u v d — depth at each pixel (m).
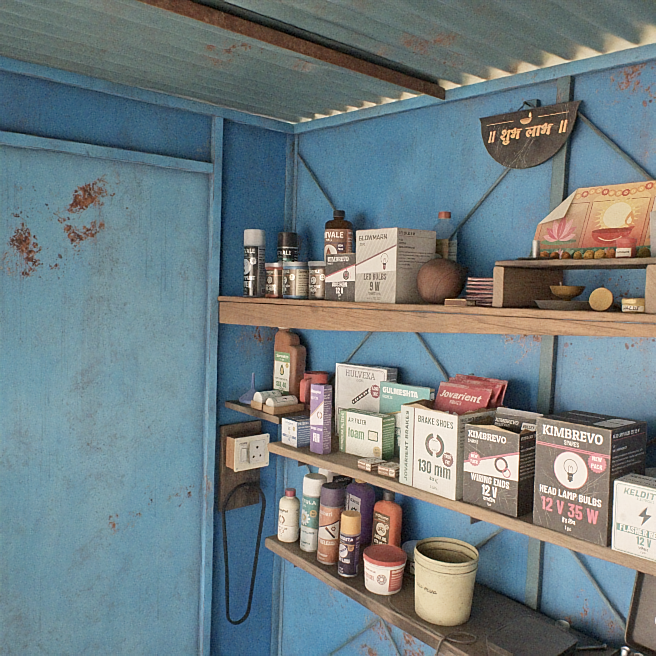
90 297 1.870
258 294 2.022
